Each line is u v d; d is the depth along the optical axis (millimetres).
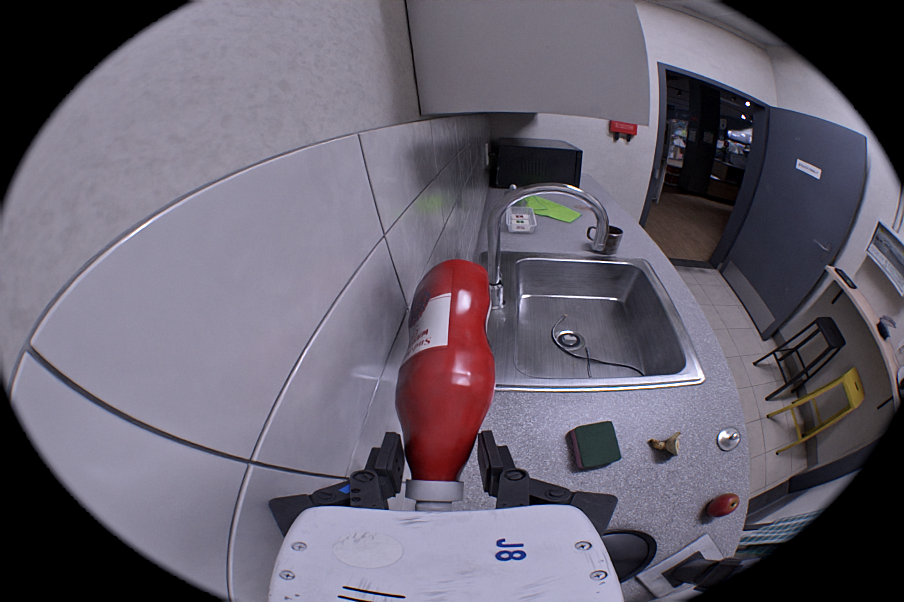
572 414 443
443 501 105
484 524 60
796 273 1027
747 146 4257
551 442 402
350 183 154
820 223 712
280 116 89
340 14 68
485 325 200
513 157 1232
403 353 275
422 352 167
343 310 164
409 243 275
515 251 880
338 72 110
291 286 117
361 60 125
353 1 63
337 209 146
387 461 109
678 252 2352
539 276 889
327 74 102
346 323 168
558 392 484
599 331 796
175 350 58
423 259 328
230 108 61
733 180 3380
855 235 446
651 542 166
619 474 324
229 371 79
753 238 1499
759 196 1302
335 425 147
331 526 53
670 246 2447
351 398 170
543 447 396
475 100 251
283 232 107
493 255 562
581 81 206
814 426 548
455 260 230
